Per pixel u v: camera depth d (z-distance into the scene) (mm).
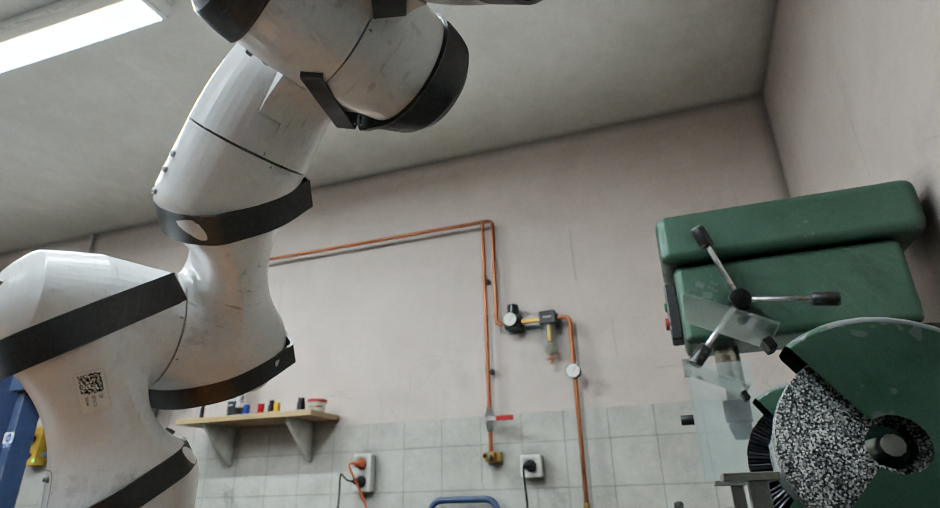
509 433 2098
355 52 430
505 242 2376
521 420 2100
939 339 440
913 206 1007
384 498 2167
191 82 2096
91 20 1712
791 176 1985
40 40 1782
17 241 3300
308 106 499
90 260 494
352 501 2204
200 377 545
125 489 455
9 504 2457
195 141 495
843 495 438
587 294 2184
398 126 497
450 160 2613
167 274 525
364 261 2575
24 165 2577
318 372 2454
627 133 2366
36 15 1761
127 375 477
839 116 1418
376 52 435
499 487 2043
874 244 1025
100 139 2407
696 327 1074
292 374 2493
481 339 2262
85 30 1747
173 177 499
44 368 458
